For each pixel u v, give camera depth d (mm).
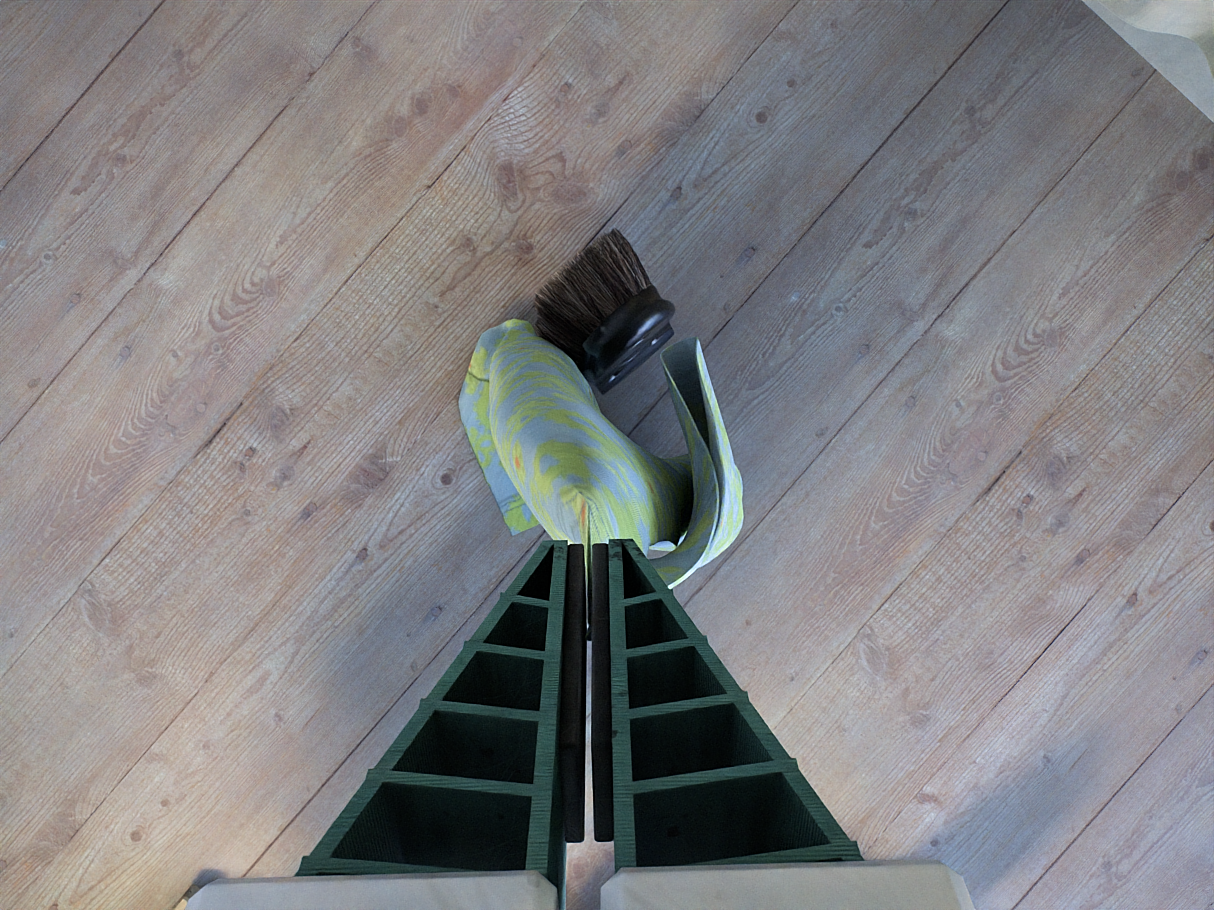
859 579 603
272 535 593
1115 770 611
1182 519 606
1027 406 601
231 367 589
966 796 610
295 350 589
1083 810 612
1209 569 608
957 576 604
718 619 602
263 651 596
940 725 608
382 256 588
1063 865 613
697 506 267
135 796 598
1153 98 595
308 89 583
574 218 590
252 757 599
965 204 595
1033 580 605
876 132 592
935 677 606
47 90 580
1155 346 601
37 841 598
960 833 611
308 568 595
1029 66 593
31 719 595
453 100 586
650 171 590
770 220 593
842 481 600
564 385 276
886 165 593
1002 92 593
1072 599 606
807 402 598
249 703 597
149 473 590
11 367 586
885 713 607
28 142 581
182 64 581
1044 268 598
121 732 596
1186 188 598
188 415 589
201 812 599
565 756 86
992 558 604
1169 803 613
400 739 81
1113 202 597
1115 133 596
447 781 76
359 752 600
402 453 593
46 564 591
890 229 595
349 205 587
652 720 84
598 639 98
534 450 191
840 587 603
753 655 603
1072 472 603
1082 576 606
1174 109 596
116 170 583
